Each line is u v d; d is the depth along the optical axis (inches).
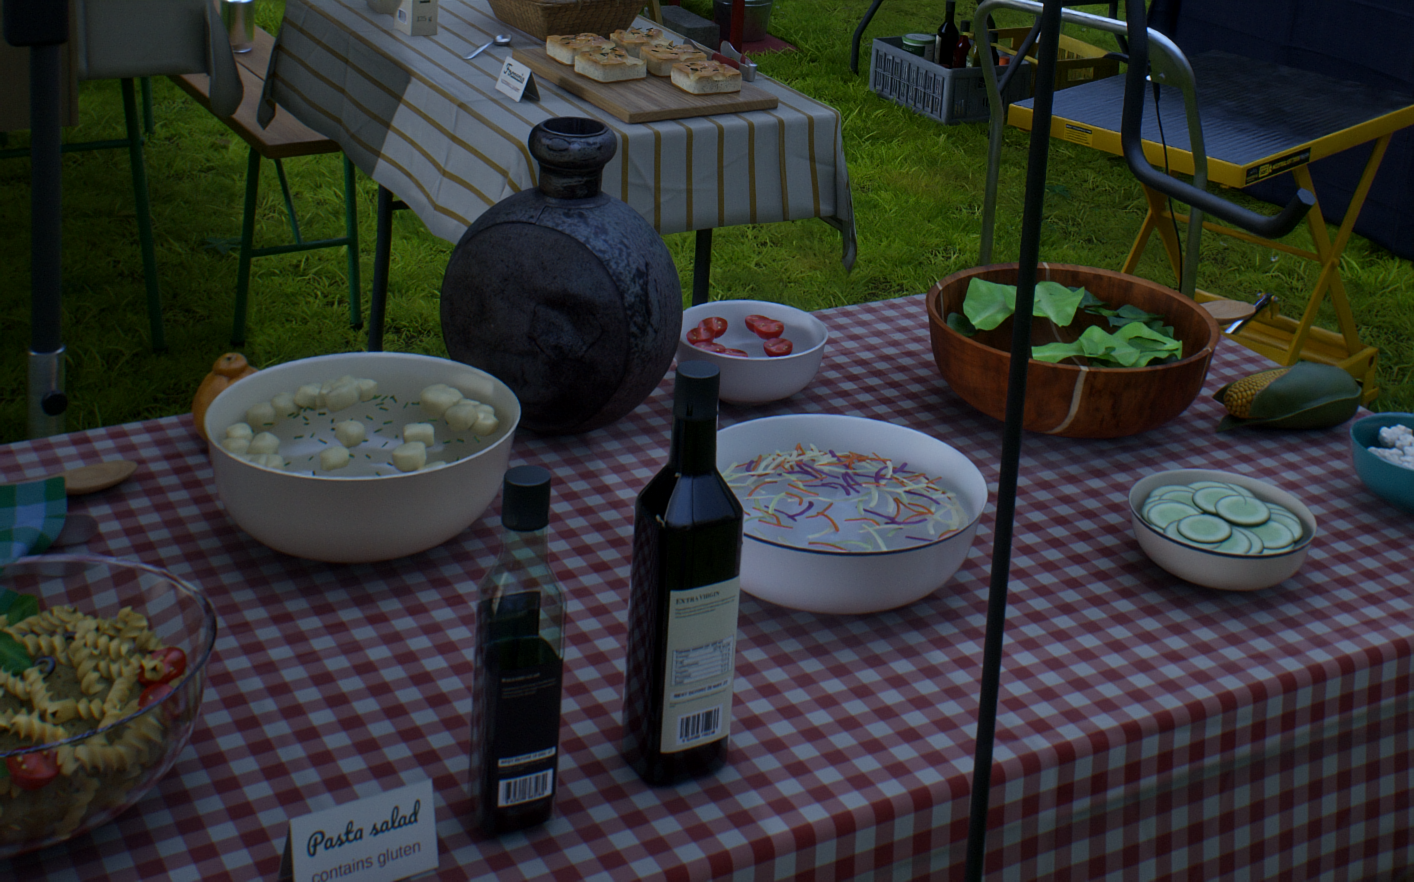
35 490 64.53
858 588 58.71
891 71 234.04
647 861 49.39
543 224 69.55
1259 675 59.86
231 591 60.32
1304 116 141.61
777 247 182.46
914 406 76.87
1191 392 73.71
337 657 57.19
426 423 67.64
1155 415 72.69
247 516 60.12
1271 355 143.36
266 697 55.08
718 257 177.26
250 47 166.71
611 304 68.87
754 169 114.32
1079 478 71.82
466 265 70.73
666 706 51.70
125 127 203.38
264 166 194.44
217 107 138.53
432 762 52.71
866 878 52.15
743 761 53.63
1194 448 75.10
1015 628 61.33
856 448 67.20
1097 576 64.91
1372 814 62.31
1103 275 81.18
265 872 48.18
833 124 116.92
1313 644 61.86
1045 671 59.10
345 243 154.03
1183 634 61.80
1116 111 139.12
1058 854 55.70
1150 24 213.33
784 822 51.24
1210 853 58.71
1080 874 56.21
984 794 45.19
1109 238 190.62
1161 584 64.73
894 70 233.93
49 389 114.47
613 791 52.00
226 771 51.84
